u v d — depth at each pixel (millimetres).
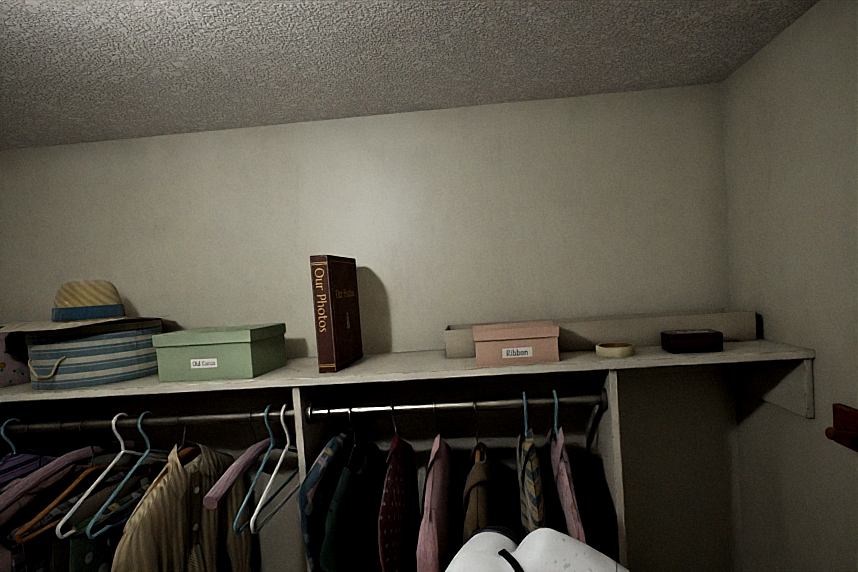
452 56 1116
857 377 947
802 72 1047
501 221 1452
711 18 1024
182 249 1524
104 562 1157
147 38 952
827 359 1028
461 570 622
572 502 990
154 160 1517
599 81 1322
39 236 1555
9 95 1161
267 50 1031
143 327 1324
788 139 1109
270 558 1551
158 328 1391
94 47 972
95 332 1230
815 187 1030
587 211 1434
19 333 1342
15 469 1257
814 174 1031
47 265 1557
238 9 877
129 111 1306
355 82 1221
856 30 894
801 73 1051
